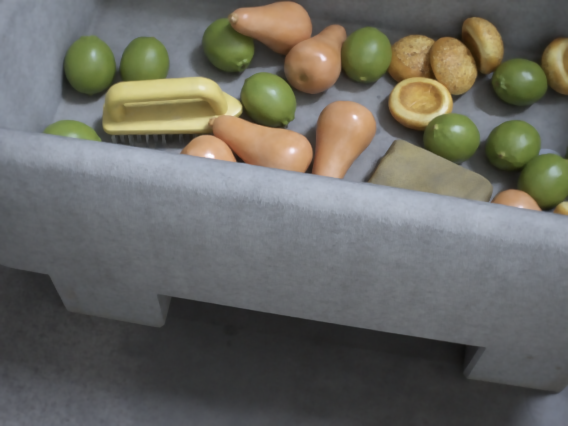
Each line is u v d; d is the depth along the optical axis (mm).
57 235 909
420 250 805
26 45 925
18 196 846
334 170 993
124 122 1015
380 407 1144
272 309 983
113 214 845
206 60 1107
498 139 1001
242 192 779
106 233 884
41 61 978
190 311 1200
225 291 961
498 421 1137
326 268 869
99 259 944
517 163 999
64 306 1199
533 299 854
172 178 782
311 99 1081
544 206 982
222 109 1015
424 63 1074
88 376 1152
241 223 817
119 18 1138
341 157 994
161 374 1157
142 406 1135
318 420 1133
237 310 1203
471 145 999
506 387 1160
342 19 1134
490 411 1143
